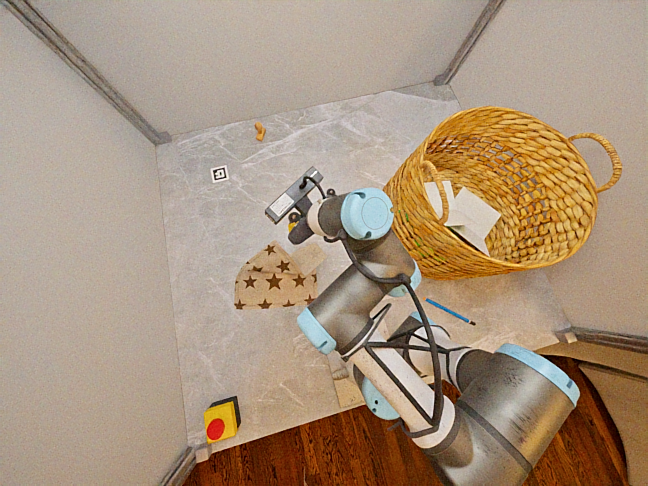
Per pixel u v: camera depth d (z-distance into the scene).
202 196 0.753
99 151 0.537
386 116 0.842
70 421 0.345
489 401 0.248
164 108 0.701
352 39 0.648
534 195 0.607
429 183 0.742
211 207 0.744
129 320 0.500
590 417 1.287
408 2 0.594
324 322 0.271
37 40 0.450
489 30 0.690
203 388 0.616
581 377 1.336
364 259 0.296
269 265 0.685
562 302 0.679
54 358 0.345
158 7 0.478
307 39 0.617
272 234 0.725
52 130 0.433
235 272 0.693
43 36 0.453
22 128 0.381
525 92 0.637
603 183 0.528
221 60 0.611
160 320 0.599
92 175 0.499
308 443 1.235
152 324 0.566
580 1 0.493
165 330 0.608
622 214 0.510
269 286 0.684
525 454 0.220
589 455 1.242
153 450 0.477
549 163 0.547
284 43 0.611
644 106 0.444
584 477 1.217
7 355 0.295
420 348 0.305
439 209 0.713
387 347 0.273
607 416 1.289
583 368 1.311
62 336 0.363
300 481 1.193
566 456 1.239
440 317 0.671
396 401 0.253
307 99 0.811
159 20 0.498
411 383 0.255
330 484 1.192
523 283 0.699
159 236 0.687
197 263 0.698
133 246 0.569
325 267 0.702
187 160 0.784
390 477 1.204
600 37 0.478
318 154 0.798
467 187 0.764
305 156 0.796
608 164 0.513
